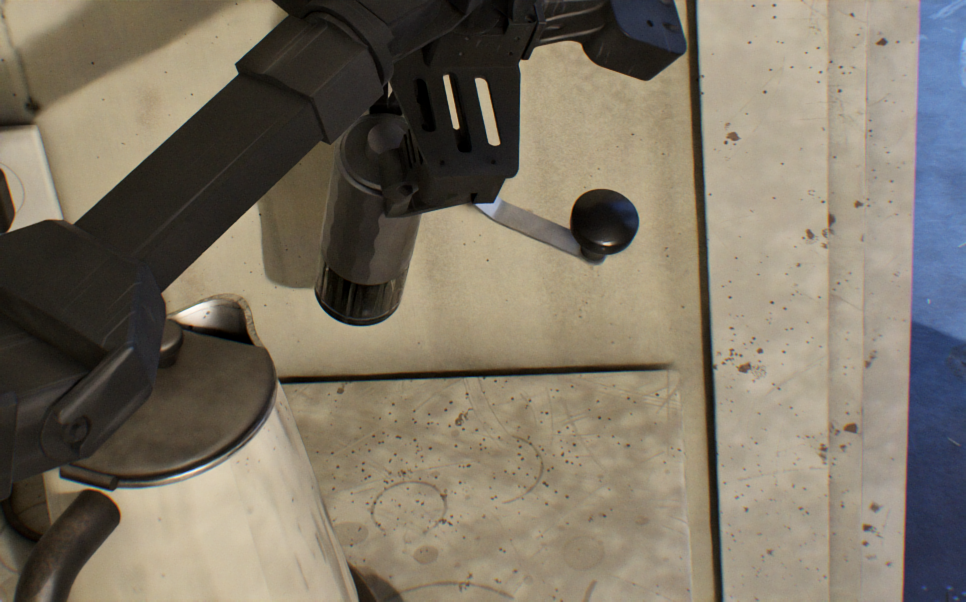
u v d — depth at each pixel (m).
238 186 0.760
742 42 1.110
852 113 1.150
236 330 1.020
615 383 1.240
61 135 1.211
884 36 1.362
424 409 1.243
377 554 1.146
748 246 1.192
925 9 3.191
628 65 0.935
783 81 1.123
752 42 1.110
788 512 1.315
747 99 1.132
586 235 0.967
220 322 1.024
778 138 1.145
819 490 1.301
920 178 2.828
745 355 1.241
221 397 0.943
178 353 0.972
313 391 1.270
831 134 1.160
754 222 1.181
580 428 1.211
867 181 1.432
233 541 0.943
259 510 0.948
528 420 1.223
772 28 1.103
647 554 1.120
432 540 1.150
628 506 1.152
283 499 0.962
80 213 1.244
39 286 0.728
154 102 1.190
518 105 0.926
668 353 1.268
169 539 0.932
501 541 1.142
